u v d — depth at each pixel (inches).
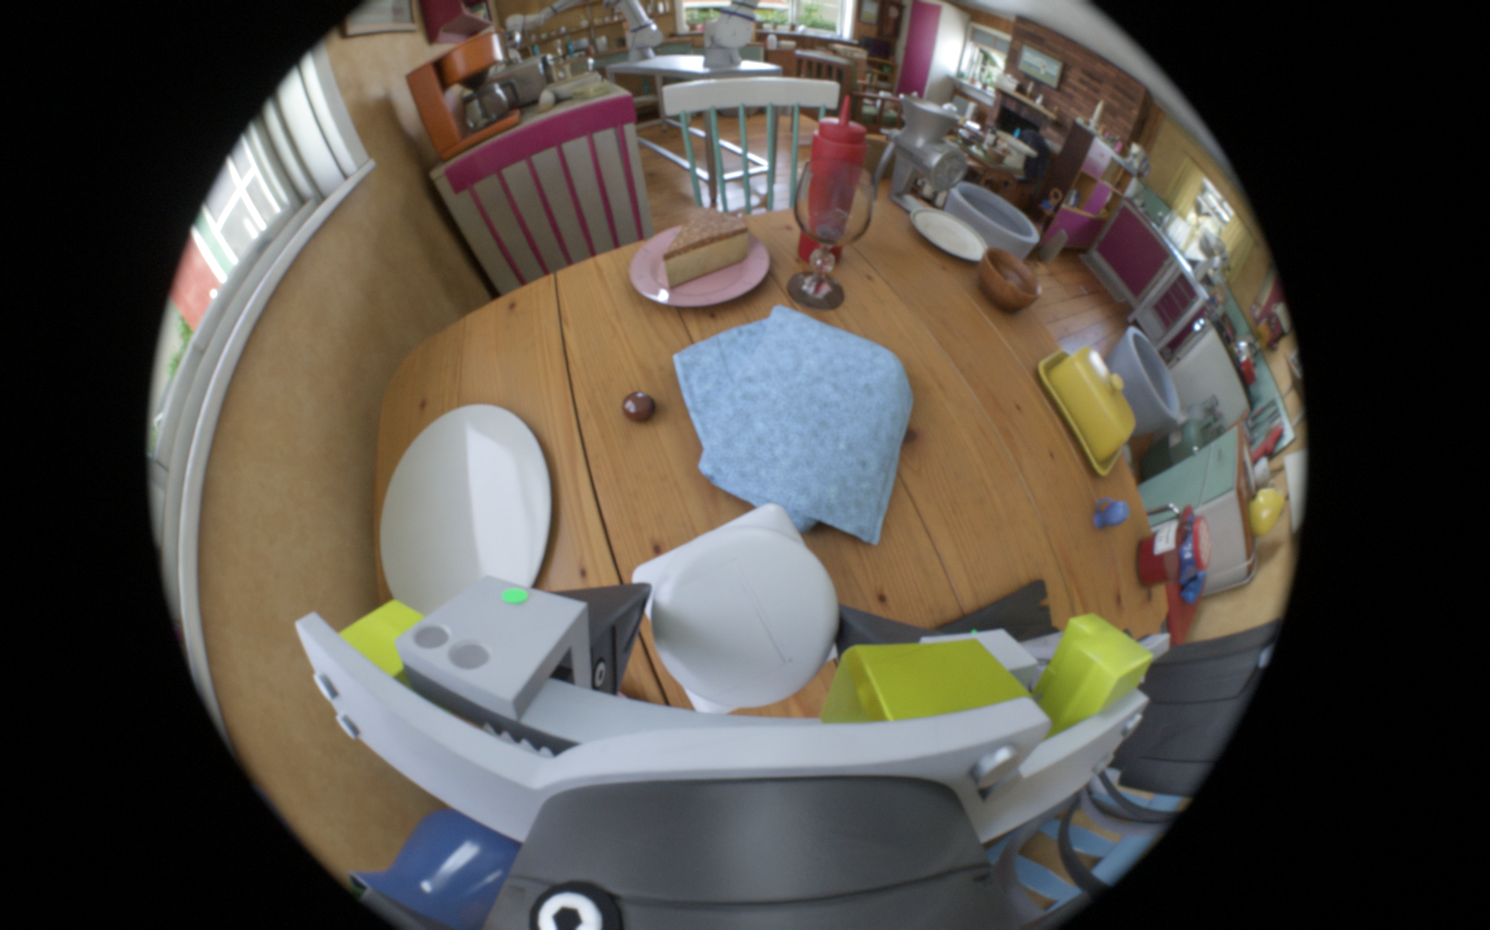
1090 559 9.47
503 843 4.40
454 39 15.50
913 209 17.39
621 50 61.13
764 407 10.61
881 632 3.20
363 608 9.46
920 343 13.44
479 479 11.12
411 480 11.17
